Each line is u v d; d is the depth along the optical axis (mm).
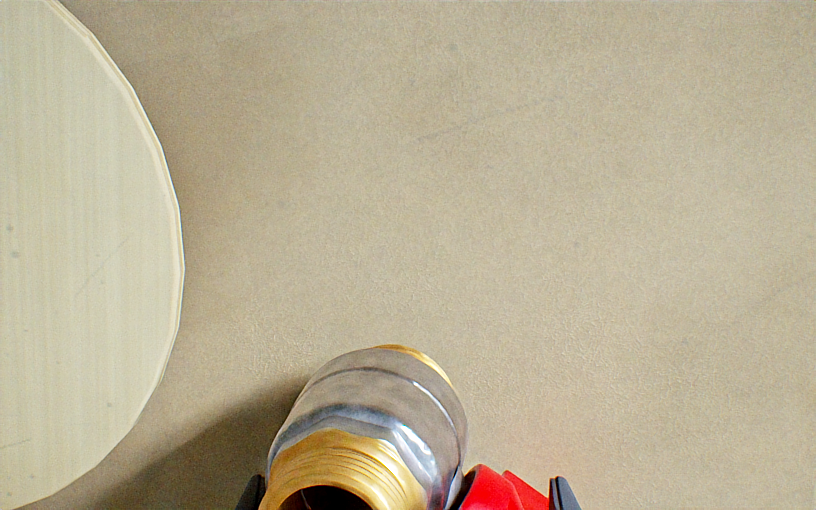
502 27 261
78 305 282
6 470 298
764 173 259
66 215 277
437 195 273
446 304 280
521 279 275
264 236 283
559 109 263
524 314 277
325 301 285
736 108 257
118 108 267
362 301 283
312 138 275
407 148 272
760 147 258
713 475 279
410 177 273
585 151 265
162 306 278
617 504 285
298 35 269
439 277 278
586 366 278
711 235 265
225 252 286
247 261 286
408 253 278
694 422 276
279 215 281
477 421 286
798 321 266
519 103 265
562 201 269
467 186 271
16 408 292
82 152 272
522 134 266
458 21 262
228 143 279
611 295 272
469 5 261
